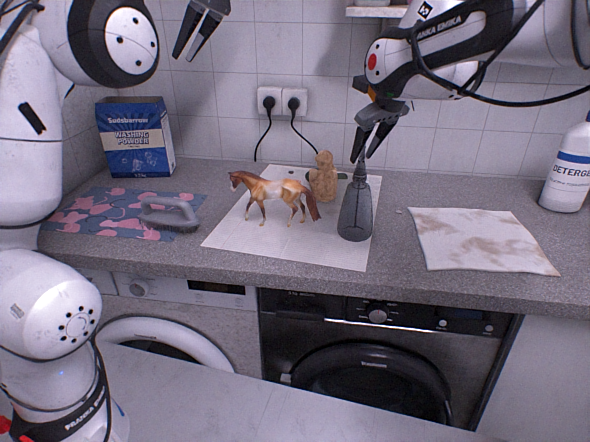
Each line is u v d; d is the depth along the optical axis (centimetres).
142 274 88.1
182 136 141.6
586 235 96.9
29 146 40.9
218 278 85.4
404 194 115.8
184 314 103.3
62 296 41.8
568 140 98.7
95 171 127.6
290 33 118.5
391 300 81.5
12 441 55.2
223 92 131.0
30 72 39.9
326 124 131.5
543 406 97.2
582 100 116.4
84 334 44.4
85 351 55.1
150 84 133.2
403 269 84.3
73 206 107.4
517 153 127.3
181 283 96.9
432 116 125.1
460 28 44.4
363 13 90.3
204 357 104.4
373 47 56.9
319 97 127.2
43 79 41.2
